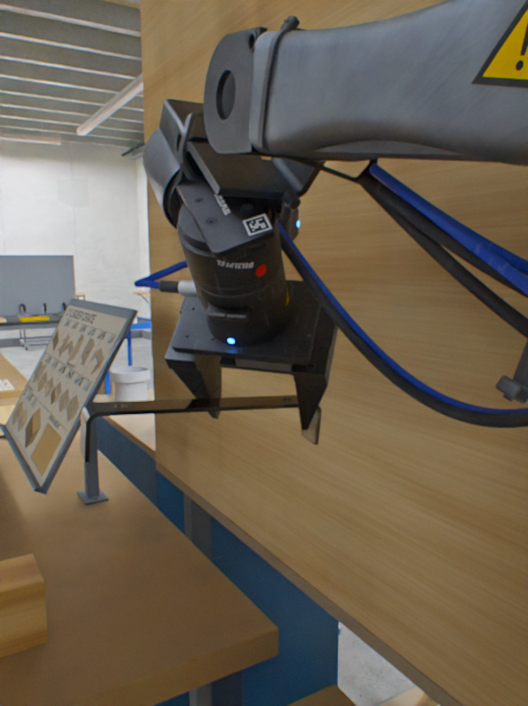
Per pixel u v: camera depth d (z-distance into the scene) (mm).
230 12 747
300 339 409
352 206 572
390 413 549
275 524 753
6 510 957
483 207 441
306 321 418
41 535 867
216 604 687
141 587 725
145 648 609
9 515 937
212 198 353
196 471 965
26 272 4862
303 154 266
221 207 347
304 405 459
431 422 505
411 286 512
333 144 237
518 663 447
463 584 488
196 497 974
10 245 9214
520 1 147
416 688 1492
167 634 632
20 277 4843
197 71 842
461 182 457
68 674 570
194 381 466
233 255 332
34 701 535
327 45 218
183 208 359
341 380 609
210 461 913
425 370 506
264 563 1368
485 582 468
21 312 4768
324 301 389
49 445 983
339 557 638
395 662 571
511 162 160
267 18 674
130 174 10040
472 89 162
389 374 364
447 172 468
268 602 1388
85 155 9623
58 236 9566
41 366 1268
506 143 155
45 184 9365
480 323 452
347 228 581
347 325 383
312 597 691
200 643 616
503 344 436
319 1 590
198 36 830
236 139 292
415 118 182
